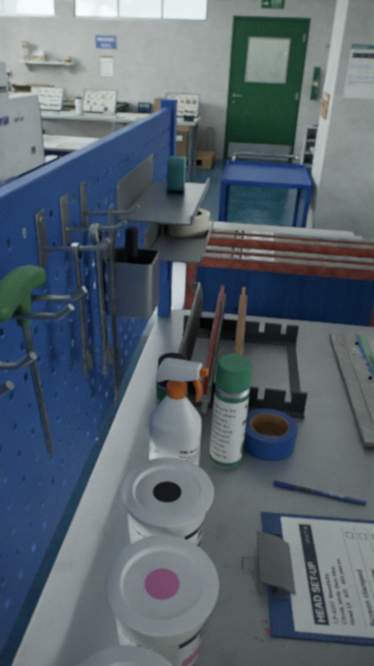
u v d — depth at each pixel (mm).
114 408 2614
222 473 1024
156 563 699
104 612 761
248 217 5838
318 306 1832
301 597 790
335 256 1846
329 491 992
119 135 864
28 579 640
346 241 2013
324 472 1037
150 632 609
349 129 3404
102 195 797
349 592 800
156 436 927
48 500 685
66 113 6725
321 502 966
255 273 1807
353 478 1025
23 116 3446
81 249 571
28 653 706
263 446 1045
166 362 875
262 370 1368
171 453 931
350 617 764
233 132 8927
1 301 398
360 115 3357
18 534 594
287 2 7953
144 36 8434
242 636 737
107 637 729
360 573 831
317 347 1488
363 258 1837
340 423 1179
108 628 740
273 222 5695
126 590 662
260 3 8006
